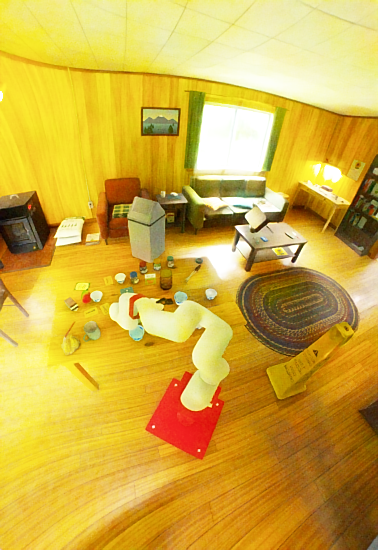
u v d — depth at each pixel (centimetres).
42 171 263.5
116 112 247.3
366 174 301.7
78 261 266.6
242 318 130.7
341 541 97.9
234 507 100.3
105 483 103.2
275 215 363.4
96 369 162.2
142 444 122.6
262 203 355.6
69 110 224.5
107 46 133.4
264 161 362.3
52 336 107.1
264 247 253.1
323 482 110.8
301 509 102.2
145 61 169.2
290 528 97.4
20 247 259.2
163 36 111.6
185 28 100.1
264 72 168.0
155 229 249.6
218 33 101.9
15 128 214.9
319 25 88.0
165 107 261.3
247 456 120.4
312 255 326.4
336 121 347.4
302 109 314.8
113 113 247.0
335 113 333.0
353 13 82.4
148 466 112.3
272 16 83.9
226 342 58.8
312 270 293.3
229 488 106.2
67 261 264.7
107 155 284.8
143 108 254.0
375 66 124.1
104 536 90.8
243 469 114.1
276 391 156.5
